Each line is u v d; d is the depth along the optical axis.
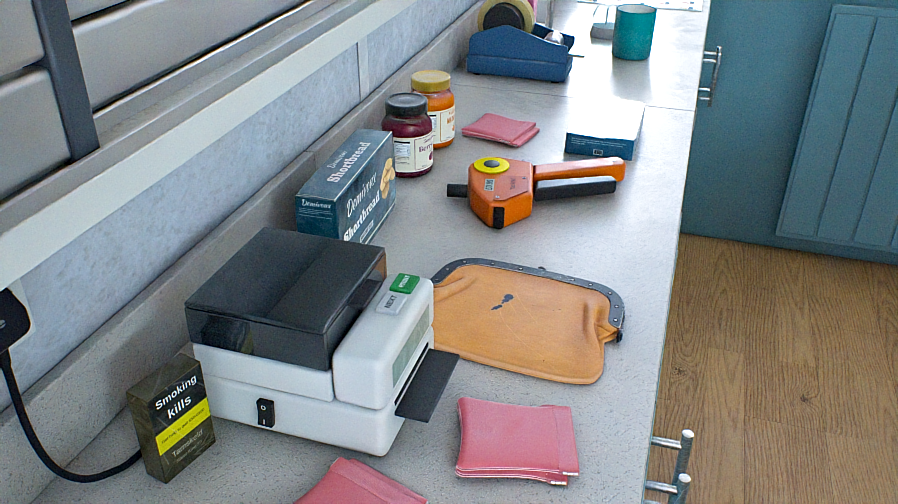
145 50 0.375
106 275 0.689
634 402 0.728
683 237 2.790
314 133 1.035
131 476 0.648
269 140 0.924
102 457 0.665
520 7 1.449
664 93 1.431
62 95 0.293
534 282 0.872
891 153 2.366
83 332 0.672
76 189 0.298
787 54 2.422
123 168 0.321
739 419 2.005
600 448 0.678
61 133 0.298
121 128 0.349
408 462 0.663
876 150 2.375
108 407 0.695
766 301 2.455
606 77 1.504
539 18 1.809
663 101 1.396
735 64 2.482
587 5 1.968
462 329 0.802
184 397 0.631
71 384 0.645
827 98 2.345
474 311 0.827
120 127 0.350
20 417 0.584
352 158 0.932
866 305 2.440
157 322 0.744
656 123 1.308
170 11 0.388
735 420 2.002
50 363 0.641
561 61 1.448
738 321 2.364
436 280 0.871
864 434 1.963
